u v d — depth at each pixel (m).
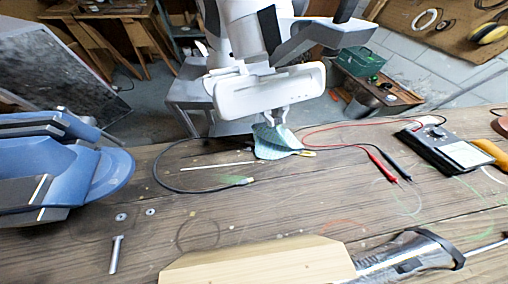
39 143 0.188
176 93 0.583
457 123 0.433
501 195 0.307
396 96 1.239
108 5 1.462
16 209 0.188
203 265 0.162
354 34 0.114
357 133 0.397
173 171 0.316
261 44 0.187
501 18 0.818
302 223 0.264
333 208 0.281
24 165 0.192
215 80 0.218
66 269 0.219
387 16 1.306
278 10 0.171
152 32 2.069
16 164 0.189
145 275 0.217
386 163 0.344
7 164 0.187
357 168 0.334
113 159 0.302
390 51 1.365
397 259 0.202
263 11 0.164
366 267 0.198
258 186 0.302
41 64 0.926
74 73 1.068
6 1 1.055
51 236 0.242
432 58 1.120
